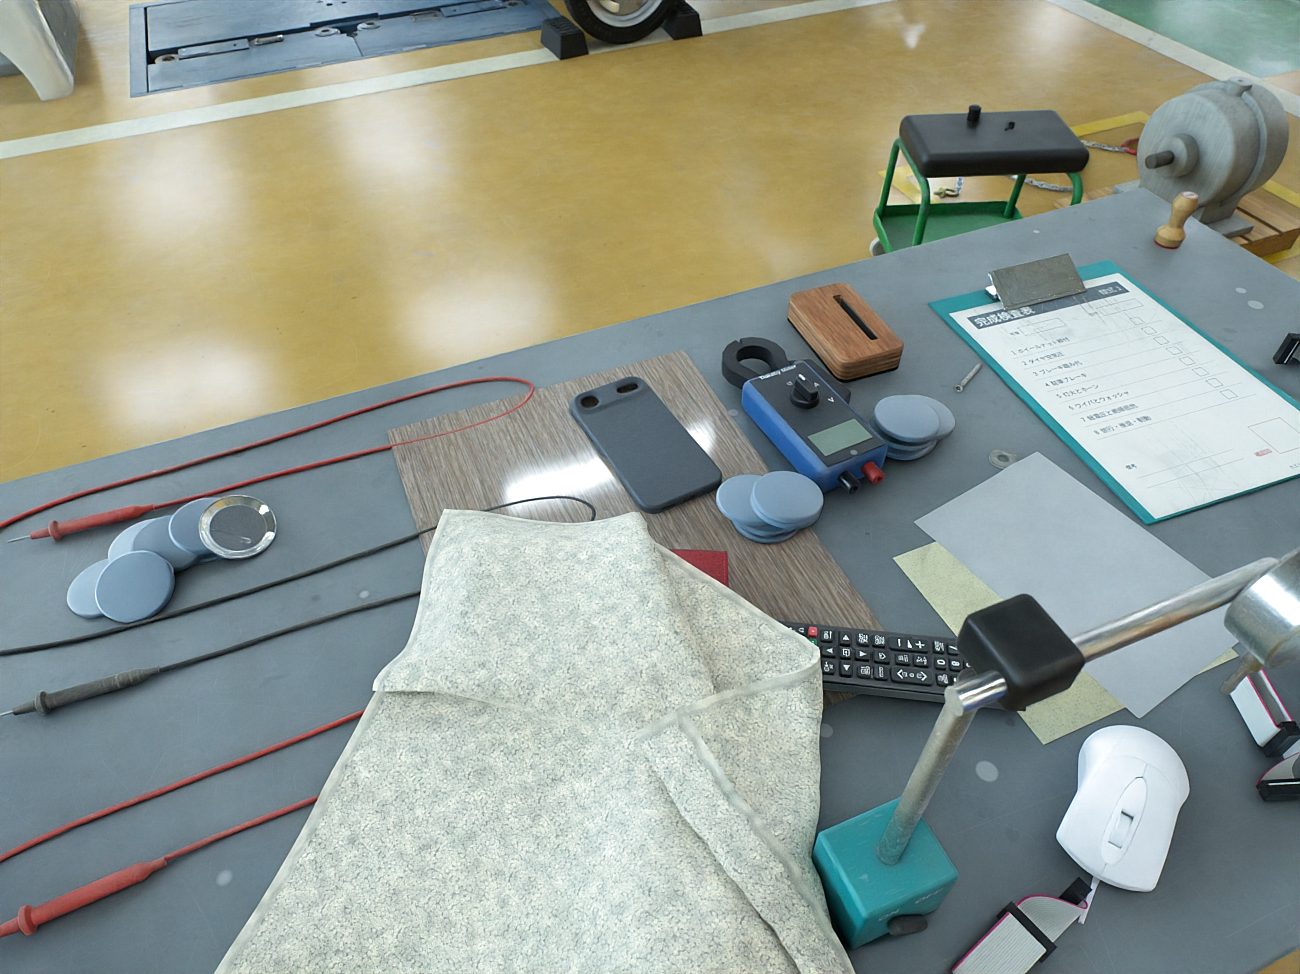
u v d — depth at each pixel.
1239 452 0.755
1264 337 0.869
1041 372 0.834
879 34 3.356
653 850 0.495
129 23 3.607
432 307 2.184
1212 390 0.811
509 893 0.514
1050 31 3.341
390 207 2.529
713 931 0.453
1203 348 0.854
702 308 0.922
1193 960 0.489
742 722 0.566
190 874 0.533
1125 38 3.278
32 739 0.597
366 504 0.740
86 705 0.614
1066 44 3.250
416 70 3.206
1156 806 0.515
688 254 2.326
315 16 3.616
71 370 2.042
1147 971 0.486
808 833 0.512
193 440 0.798
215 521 0.704
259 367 2.035
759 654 0.593
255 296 2.234
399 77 3.166
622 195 2.549
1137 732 0.550
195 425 1.901
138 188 2.639
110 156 2.788
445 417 0.809
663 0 3.266
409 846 0.535
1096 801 0.523
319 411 0.822
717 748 0.552
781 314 0.912
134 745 0.592
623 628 0.595
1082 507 0.719
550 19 3.295
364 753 0.577
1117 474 0.740
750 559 0.687
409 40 3.412
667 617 0.591
